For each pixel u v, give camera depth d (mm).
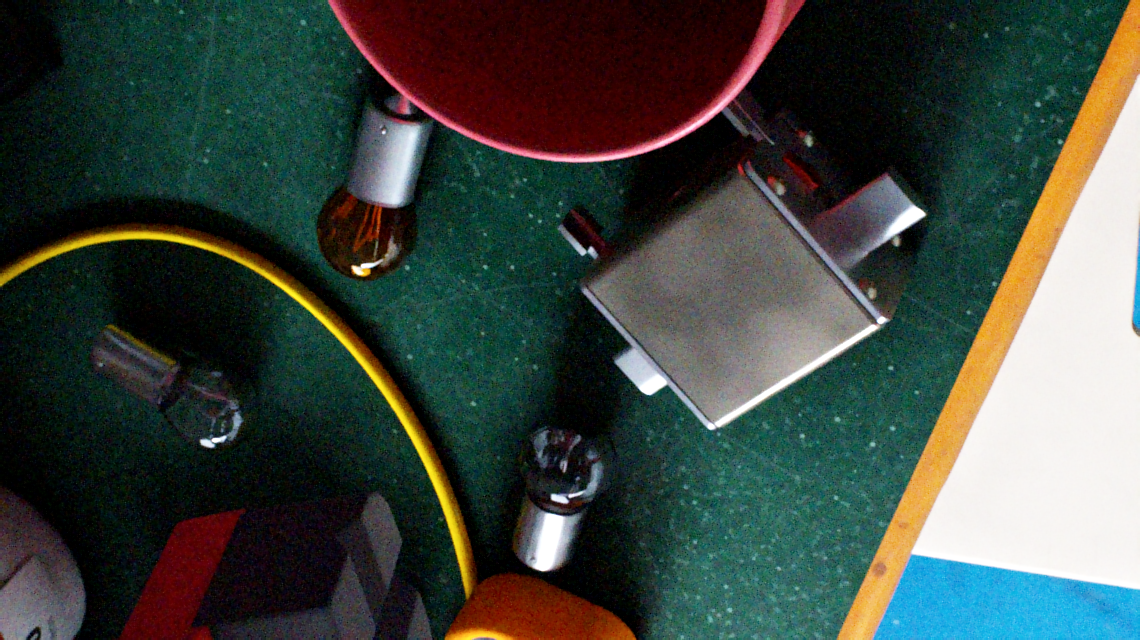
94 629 587
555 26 368
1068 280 709
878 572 478
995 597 1349
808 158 418
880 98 415
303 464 524
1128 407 727
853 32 410
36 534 559
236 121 475
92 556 571
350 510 141
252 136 476
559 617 502
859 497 468
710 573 496
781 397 462
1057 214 416
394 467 514
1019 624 1354
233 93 471
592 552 505
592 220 443
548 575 515
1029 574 1330
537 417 489
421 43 344
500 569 519
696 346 426
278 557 138
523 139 334
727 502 483
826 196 416
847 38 411
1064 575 775
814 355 417
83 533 568
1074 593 1325
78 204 506
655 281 421
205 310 509
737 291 416
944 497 774
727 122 430
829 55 414
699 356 427
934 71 408
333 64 458
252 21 459
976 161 415
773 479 474
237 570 137
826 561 481
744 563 490
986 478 763
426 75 340
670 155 439
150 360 505
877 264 416
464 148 457
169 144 486
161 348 508
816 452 466
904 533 470
